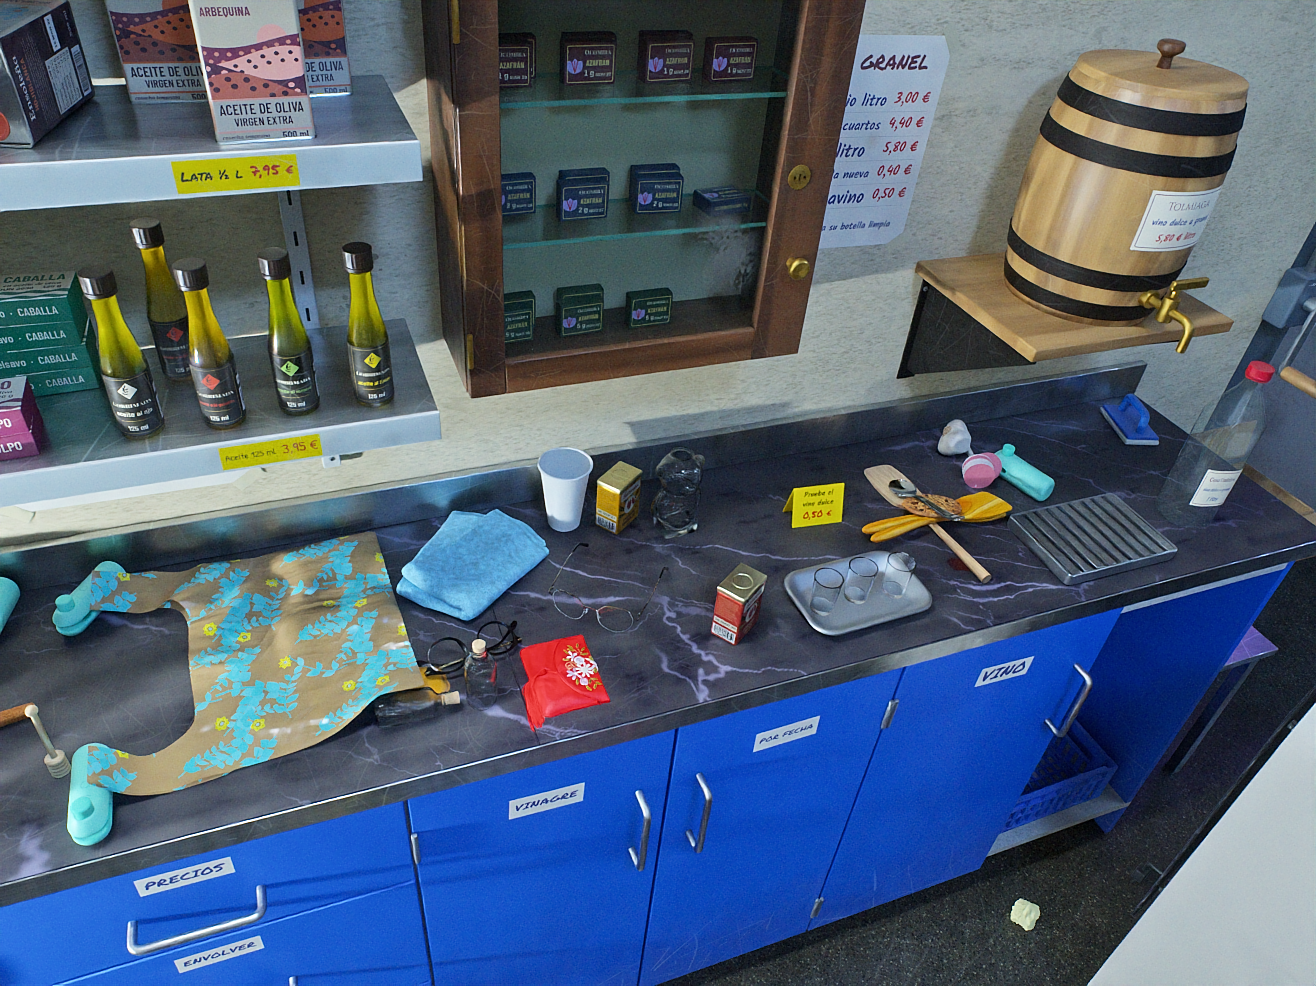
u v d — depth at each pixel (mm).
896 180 1377
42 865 970
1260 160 1617
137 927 1061
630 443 1502
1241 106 1181
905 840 1687
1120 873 2039
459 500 1435
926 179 1396
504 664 1221
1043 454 1679
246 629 1234
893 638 1301
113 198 807
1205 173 1196
